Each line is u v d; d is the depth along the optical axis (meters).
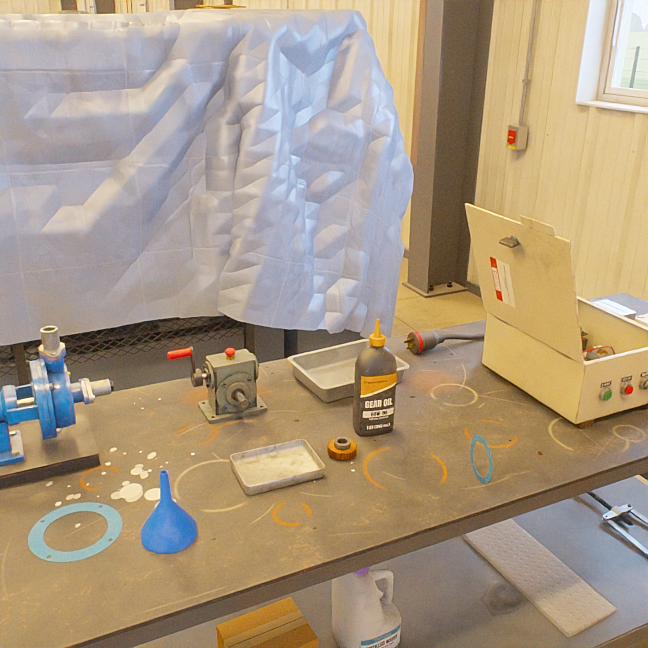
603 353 1.813
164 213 2.927
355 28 3.326
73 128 2.608
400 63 5.265
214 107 2.862
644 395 1.671
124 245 2.859
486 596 1.954
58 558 1.206
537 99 4.054
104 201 2.735
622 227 3.629
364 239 3.437
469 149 4.629
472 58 4.433
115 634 1.068
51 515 1.310
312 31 3.040
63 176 2.689
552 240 1.428
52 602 1.116
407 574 2.029
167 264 2.995
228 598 1.142
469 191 4.699
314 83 3.220
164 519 1.224
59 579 1.162
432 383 1.812
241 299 3.005
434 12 4.167
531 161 4.178
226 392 1.611
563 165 3.953
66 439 1.495
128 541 1.249
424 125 4.465
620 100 3.681
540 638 1.823
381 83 3.365
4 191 2.608
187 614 1.169
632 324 1.775
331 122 3.220
